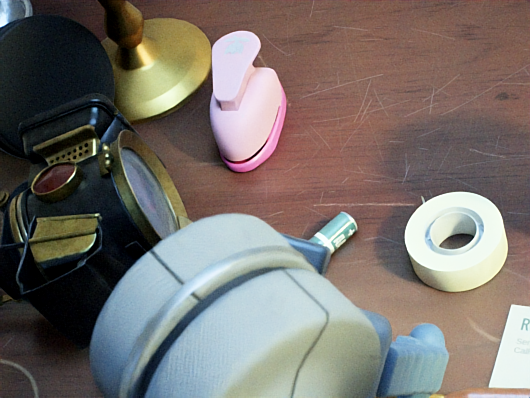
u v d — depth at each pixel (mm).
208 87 1014
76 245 857
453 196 890
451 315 868
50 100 971
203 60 1020
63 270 860
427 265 866
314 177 949
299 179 950
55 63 971
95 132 895
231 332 499
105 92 993
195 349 501
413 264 881
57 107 914
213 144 983
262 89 951
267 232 539
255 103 944
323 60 1005
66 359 911
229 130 942
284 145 969
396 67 987
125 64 1013
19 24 955
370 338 532
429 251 871
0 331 934
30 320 934
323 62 1004
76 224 865
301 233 926
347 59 1001
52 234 866
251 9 1048
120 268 865
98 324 526
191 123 999
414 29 1003
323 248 640
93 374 539
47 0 1103
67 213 870
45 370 909
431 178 928
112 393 532
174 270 516
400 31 1005
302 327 501
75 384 898
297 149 965
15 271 894
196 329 504
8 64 953
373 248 907
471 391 814
